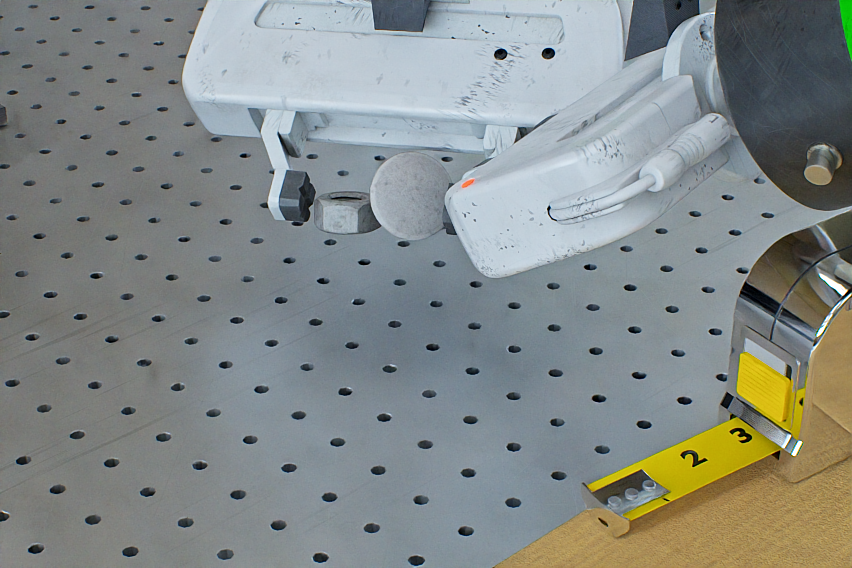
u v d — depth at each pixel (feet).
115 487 2.261
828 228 2.236
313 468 2.292
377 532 2.180
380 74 2.546
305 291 2.665
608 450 2.327
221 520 2.203
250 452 2.322
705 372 2.471
